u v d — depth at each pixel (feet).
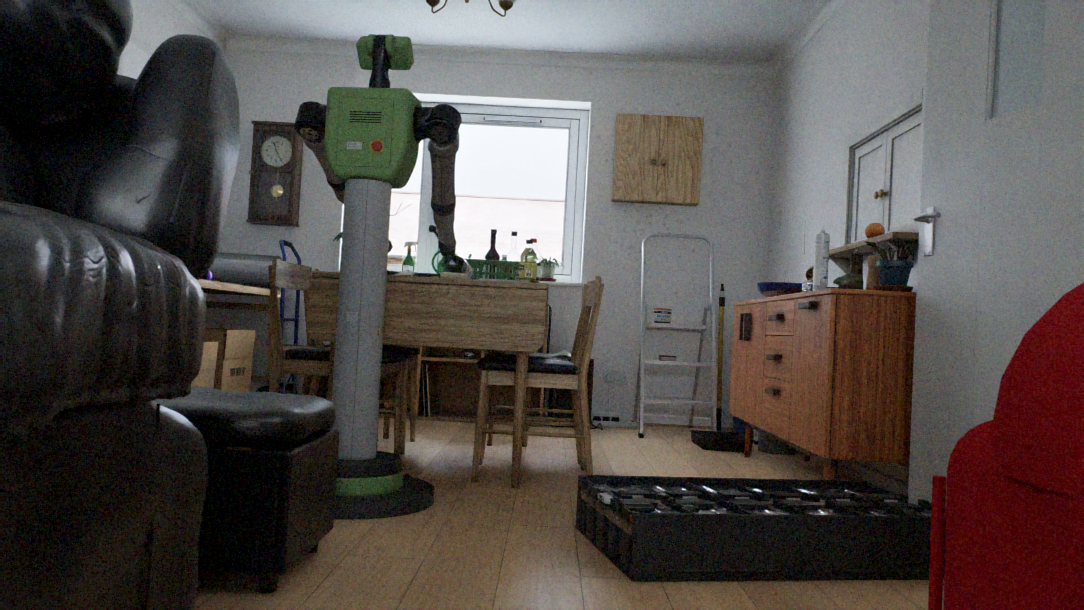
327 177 10.042
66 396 2.259
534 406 17.586
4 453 2.252
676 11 15.276
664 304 17.852
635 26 16.120
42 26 3.466
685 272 17.865
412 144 8.853
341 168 8.729
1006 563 1.350
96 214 3.646
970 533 1.465
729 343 17.808
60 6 3.579
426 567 6.536
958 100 8.383
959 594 1.493
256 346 17.956
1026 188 7.392
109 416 2.895
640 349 16.122
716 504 7.358
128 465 3.022
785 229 16.617
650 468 11.991
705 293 17.846
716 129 17.942
